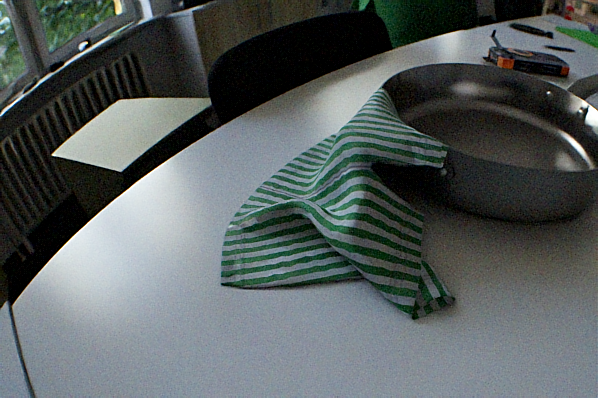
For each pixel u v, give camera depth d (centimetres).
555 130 44.1
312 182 33.5
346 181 27.6
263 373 22.8
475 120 44.8
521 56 59.3
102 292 25.7
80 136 60.3
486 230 32.1
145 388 21.1
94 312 24.3
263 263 28.1
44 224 130.1
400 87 39.7
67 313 23.9
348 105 46.6
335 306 26.3
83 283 26.1
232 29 144.4
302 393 22.2
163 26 133.5
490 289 28.1
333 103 47.0
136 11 121.7
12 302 102.1
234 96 44.7
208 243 29.6
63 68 87.8
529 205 29.7
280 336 24.6
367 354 24.2
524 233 32.2
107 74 122.2
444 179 29.6
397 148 26.5
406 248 27.6
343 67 57.4
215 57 147.9
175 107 62.8
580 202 31.1
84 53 94.1
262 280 27.1
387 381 23.1
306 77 57.4
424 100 44.6
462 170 28.3
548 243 31.7
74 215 138.5
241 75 44.5
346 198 27.8
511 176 27.3
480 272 29.0
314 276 27.6
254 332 24.6
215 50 144.9
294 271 27.7
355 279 27.9
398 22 128.4
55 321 23.3
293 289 27.0
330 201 30.2
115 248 28.9
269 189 33.9
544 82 41.1
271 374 22.8
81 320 23.7
